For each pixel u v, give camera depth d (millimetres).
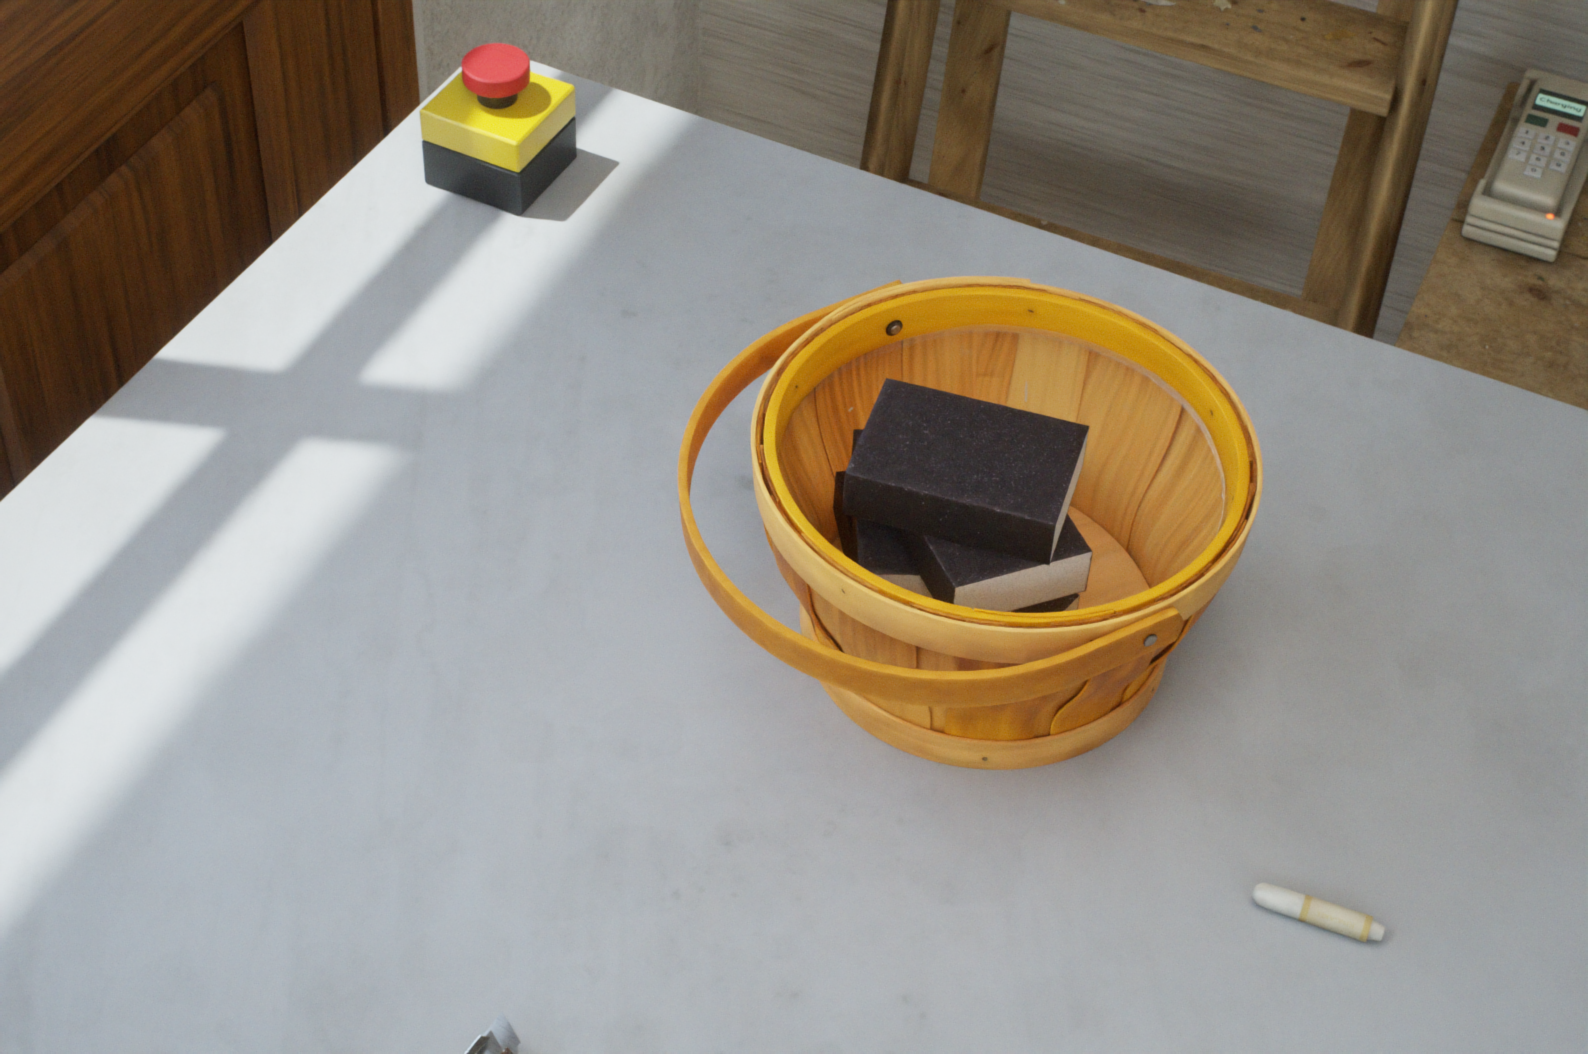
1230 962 1116
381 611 1248
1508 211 1801
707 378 1383
